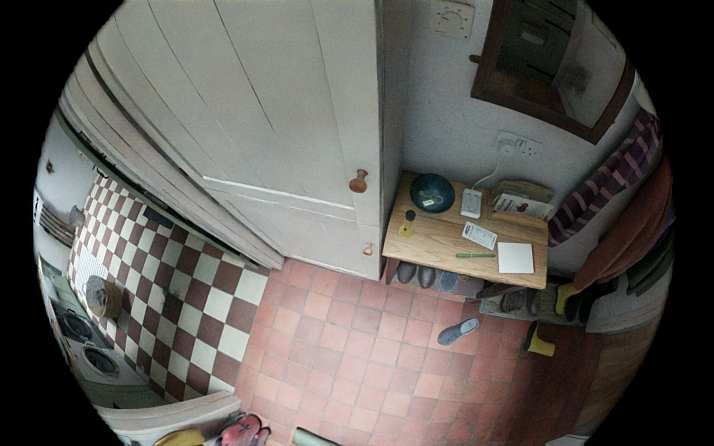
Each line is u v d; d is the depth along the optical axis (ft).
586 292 3.806
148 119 1.491
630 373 2.734
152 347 4.839
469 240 2.683
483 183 2.882
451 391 4.177
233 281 5.418
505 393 3.967
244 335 4.936
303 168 1.693
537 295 4.271
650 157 0.970
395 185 2.934
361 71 0.837
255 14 0.672
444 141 2.462
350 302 5.081
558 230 2.543
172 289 5.433
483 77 1.551
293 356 4.722
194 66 0.954
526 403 3.761
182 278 5.529
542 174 2.331
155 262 5.759
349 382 4.450
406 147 2.739
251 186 2.238
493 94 1.671
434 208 2.831
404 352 4.600
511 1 0.898
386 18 0.697
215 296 5.308
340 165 1.539
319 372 4.568
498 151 2.309
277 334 4.915
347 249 3.370
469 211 2.712
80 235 6.575
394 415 4.106
